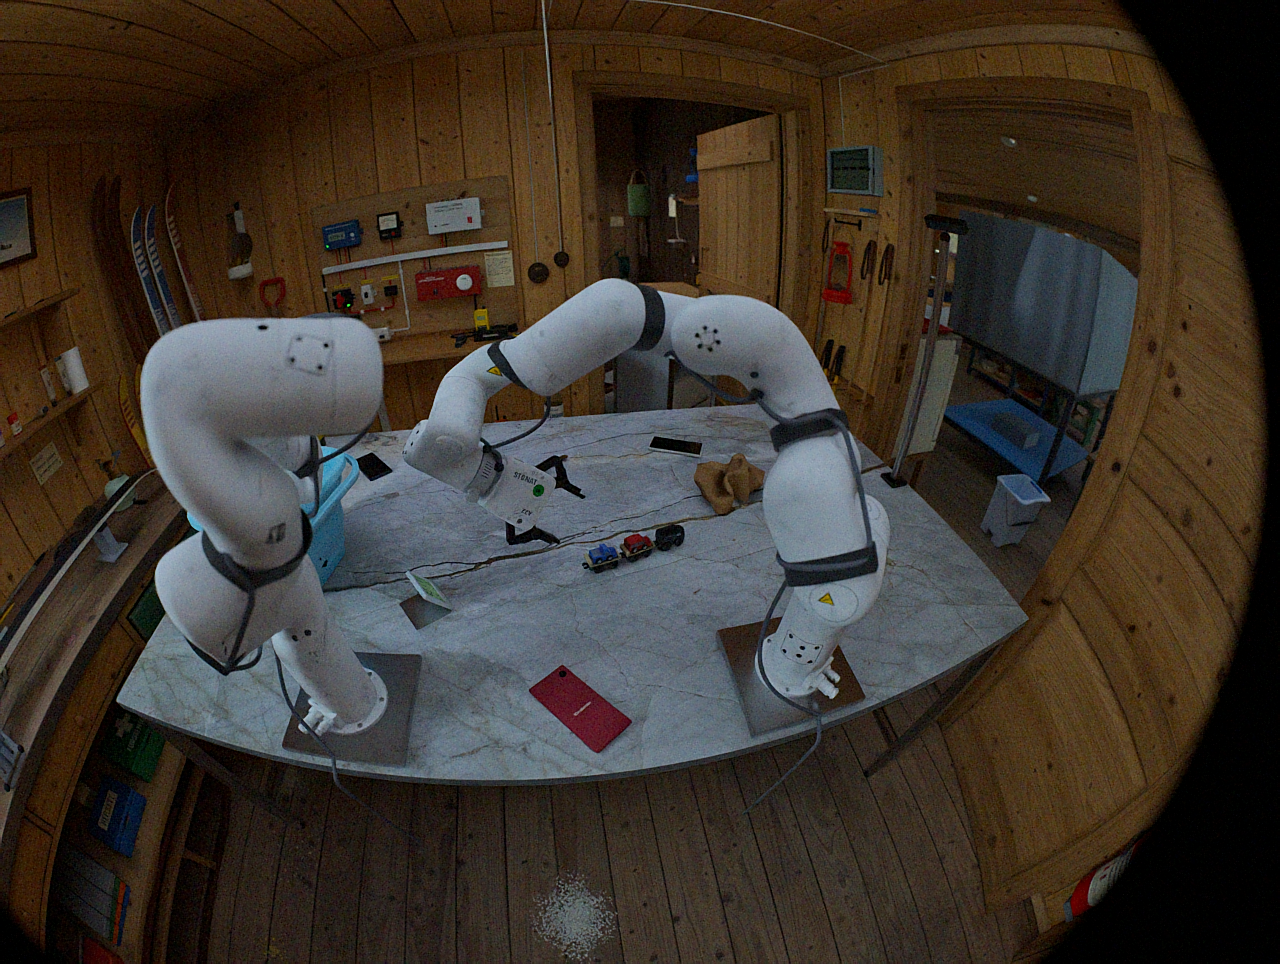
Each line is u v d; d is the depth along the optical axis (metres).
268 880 0.672
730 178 2.051
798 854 0.730
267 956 0.420
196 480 0.217
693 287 3.357
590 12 1.058
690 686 0.586
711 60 1.286
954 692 0.630
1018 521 1.429
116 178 0.913
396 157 1.431
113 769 0.577
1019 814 0.363
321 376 0.260
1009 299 1.652
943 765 0.783
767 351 0.390
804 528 0.367
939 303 0.724
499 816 0.983
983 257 1.784
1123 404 0.374
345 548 0.918
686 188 3.154
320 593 0.457
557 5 1.002
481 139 1.430
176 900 0.460
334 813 0.942
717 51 1.249
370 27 0.975
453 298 1.707
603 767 0.487
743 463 1.015
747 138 1.774
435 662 0.658
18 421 0.610
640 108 3.772
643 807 0.980
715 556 0.831
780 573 0.765
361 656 0.647
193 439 0.215
